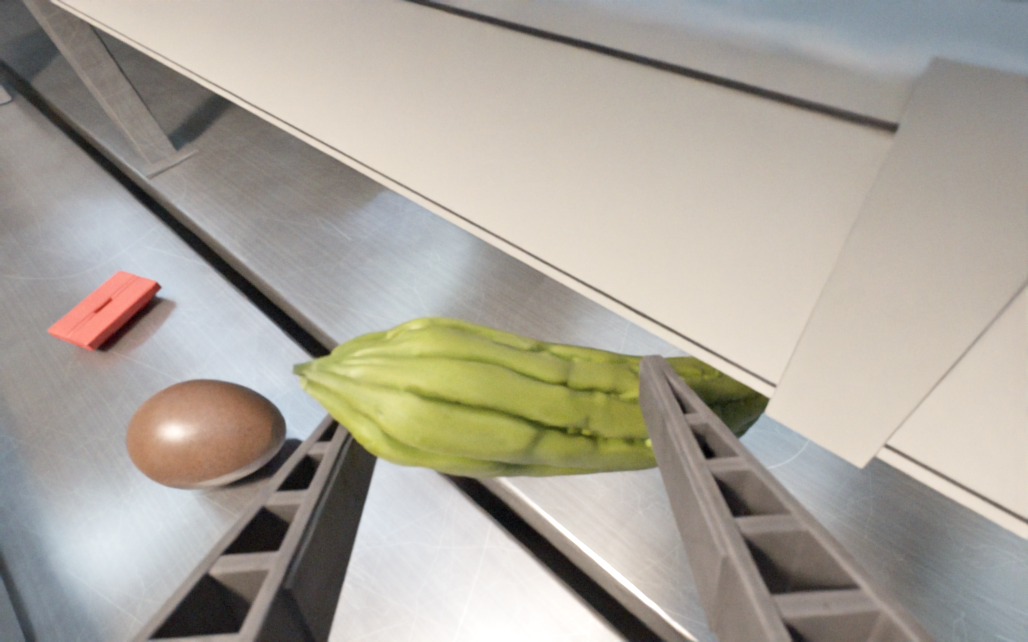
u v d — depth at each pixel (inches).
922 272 3.08
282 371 13.82
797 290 3.83
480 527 10.74
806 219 3.43
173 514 11.57
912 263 3.09
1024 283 2.76
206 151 21.51
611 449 5.18
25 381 14.49
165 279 16.65
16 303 16.62
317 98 7.19
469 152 5.55
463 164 5.77
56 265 17.66
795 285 3.81
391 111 6.09
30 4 16.57
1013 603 9.02
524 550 10.44
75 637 10.16
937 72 2.45
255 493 11.70
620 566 10.01
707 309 4.59
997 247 2.74
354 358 3.83
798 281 3.77
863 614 2.66
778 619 2.62
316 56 6.47
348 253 16.58
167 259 17.28
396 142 6.47
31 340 15.49
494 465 4.48
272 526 3.70
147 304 15.99
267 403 11.40
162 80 26.45
